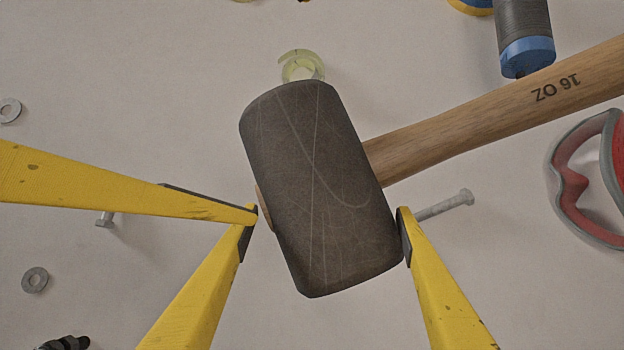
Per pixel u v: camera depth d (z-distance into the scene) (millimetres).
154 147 449
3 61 491
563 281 391
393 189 426
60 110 467
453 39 482
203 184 434
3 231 424
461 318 89
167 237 416
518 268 396
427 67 471
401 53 478
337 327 384
